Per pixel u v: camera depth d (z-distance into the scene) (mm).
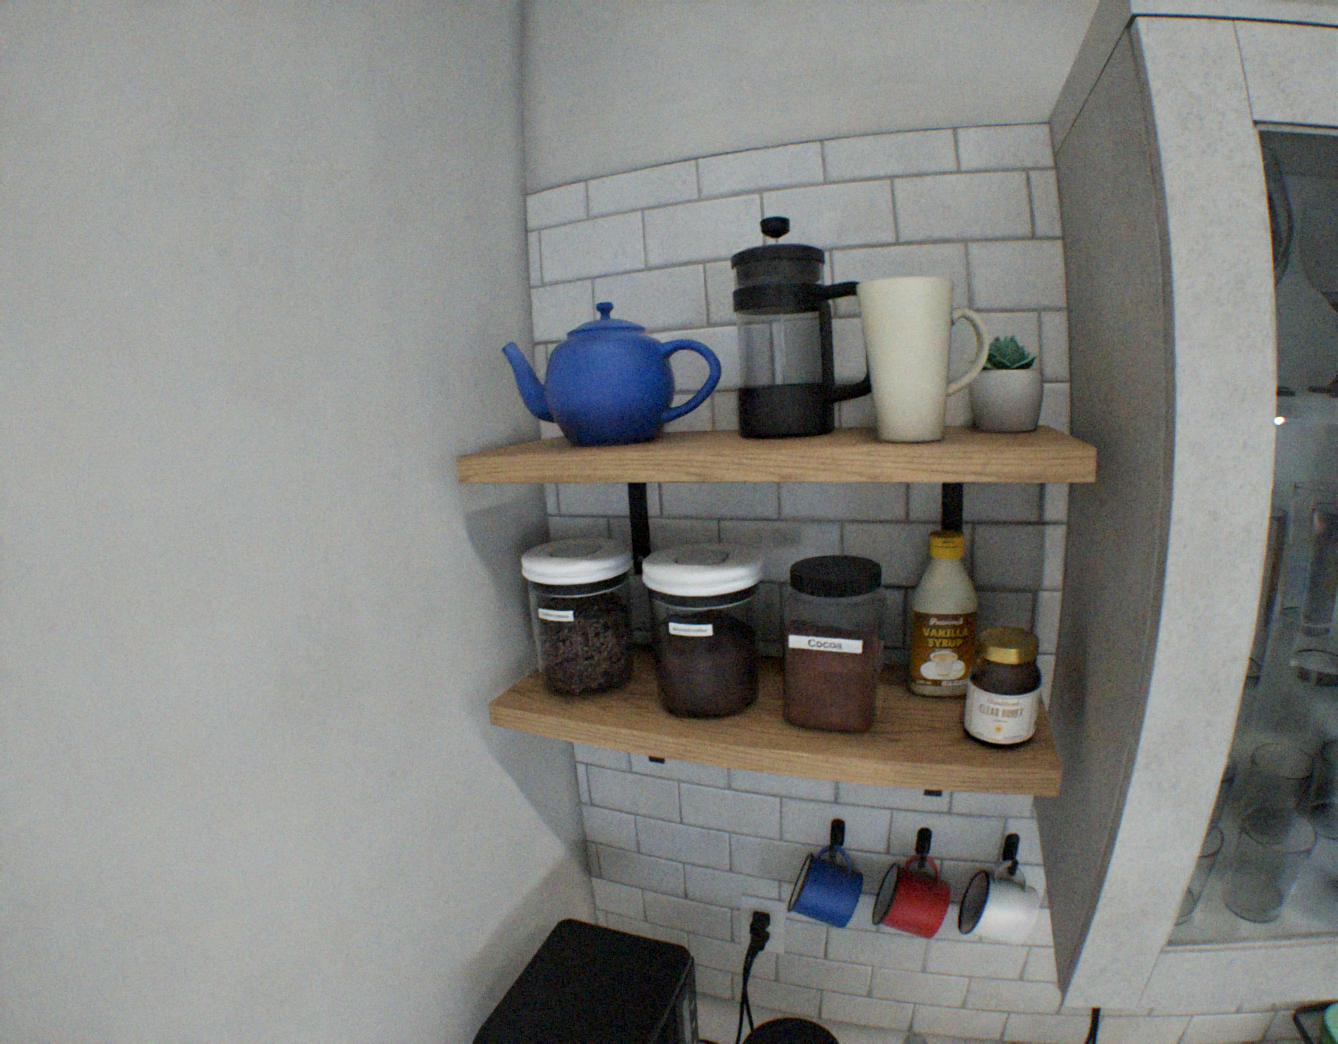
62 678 331
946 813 761
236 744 460
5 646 296
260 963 444
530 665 871
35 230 304
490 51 747
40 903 286
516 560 845
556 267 840
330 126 533
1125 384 436
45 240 312
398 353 644
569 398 651
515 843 822
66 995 284
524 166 837
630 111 771
